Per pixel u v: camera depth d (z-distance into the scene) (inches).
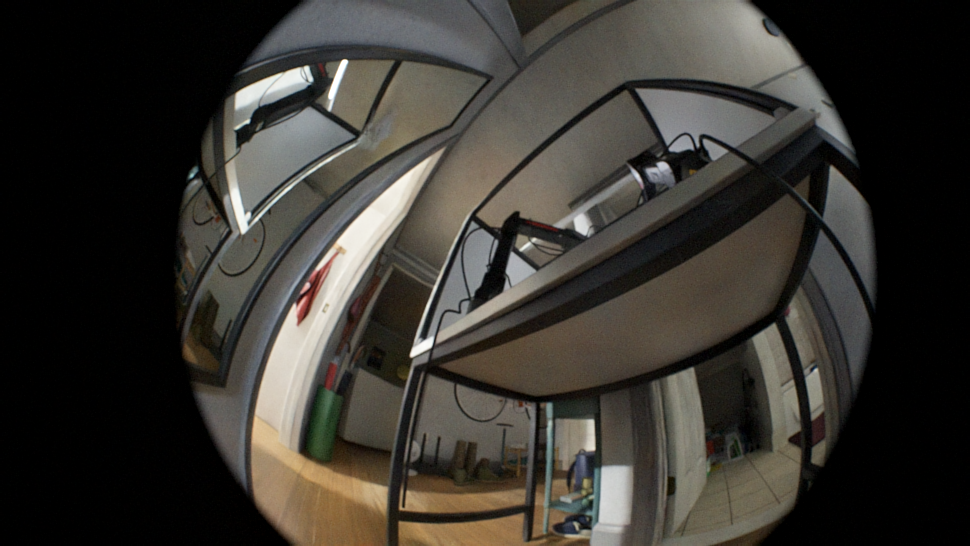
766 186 3.44
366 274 52.95
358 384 54.68
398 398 69.25
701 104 10.51
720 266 8.30
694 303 10.95
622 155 54.62
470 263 39.03
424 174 54.22
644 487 14.35
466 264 38.13
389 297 125.84
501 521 21.60
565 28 22.72
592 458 40.40
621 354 17.19
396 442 14.90
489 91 35.87
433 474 43.99
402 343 170.67
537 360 18.63
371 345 146.24
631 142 50.75
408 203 61.88
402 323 154.68
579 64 35.11
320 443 19.18
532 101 45.29
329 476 13.26
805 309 8.48
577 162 58.75
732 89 4.74
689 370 36.42
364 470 25.55
